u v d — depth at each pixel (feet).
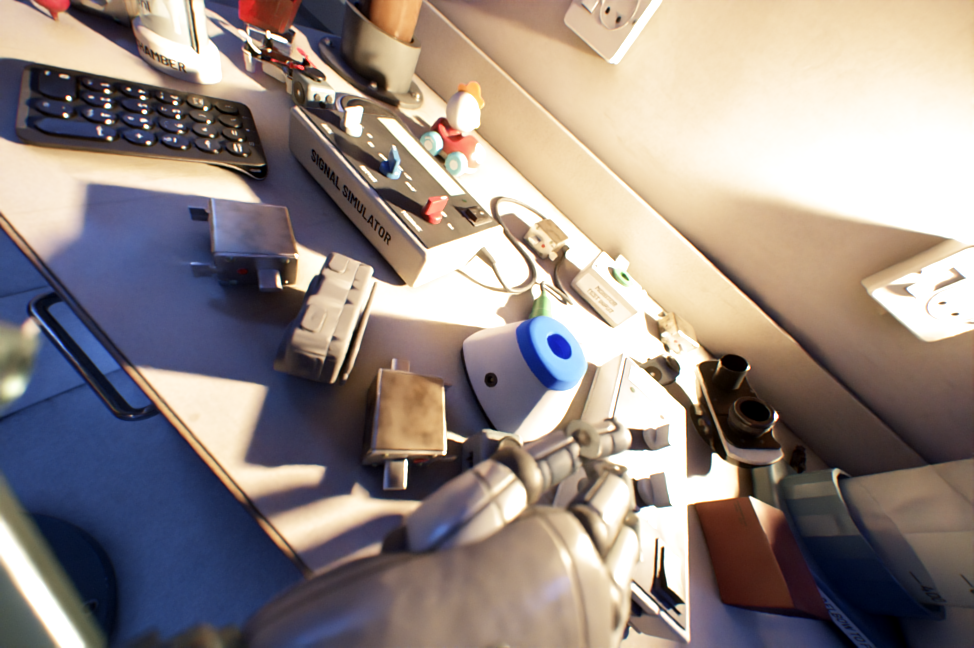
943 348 1.315
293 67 1.095
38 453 2.232
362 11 1.359
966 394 1.341
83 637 0.172
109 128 0.674
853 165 1.217
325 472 0.553
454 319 0.921
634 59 1.414
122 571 2.130
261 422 0.547
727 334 1.671
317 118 0.868
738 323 1.620
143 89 0.773
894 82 1.084
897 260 1.270
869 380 1.494
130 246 0.600
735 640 0.782
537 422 0.727
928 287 1.177
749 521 0.848
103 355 2.698
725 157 1.403
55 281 0.516
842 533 0.939
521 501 0.328
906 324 1.252
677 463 0.847
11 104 0.638
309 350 0.500
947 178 1.117
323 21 2.106
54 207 0.574
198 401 0.520
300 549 0.481
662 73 1.386
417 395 0.617
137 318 0.542
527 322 0.723
